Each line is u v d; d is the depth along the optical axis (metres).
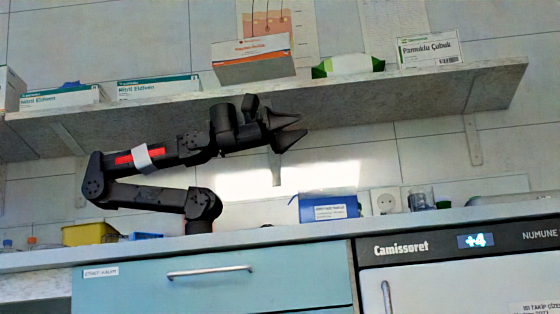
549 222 1.475
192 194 1.676
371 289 1.449
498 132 2.196
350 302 1.449
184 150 1.720
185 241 1.500
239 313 1.458
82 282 1.506
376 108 2.144
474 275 1.444
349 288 1.459
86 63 2.392
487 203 1.509
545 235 1.465
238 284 1.479
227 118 1.729
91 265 1.517
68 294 1.517
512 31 2.316
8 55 2.426
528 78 2.253
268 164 2.215
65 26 2.451
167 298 1.480
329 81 1.988
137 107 2.015
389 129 2.227
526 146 2.173
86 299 1.492
